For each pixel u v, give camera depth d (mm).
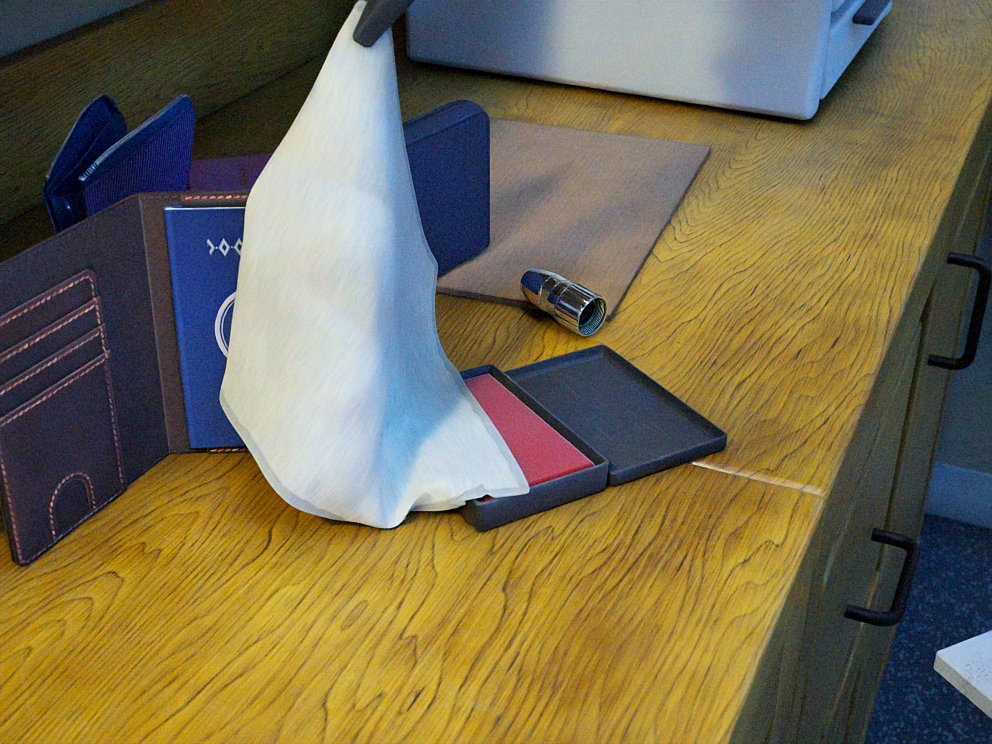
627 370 756
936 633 1981
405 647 566
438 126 799
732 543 630
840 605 922
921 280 913
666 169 1013
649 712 535
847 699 1175
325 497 613
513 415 695
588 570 611
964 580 2087
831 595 844
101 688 542
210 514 643
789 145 1073
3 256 879
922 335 1110
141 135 761
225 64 1115
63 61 938
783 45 1084
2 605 584
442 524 639
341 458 607
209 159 998
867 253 903
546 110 1134
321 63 1232
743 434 710
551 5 1146
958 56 1280
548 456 664
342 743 519
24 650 560
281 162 599
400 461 663
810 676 830
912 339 1043
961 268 1419
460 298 838
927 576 2094
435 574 607
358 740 520
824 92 1120
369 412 610
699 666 558
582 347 787
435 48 1207
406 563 613
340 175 589
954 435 2163
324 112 586
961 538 2178
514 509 637
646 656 563
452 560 616
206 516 641
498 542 628
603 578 606
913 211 964
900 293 853
